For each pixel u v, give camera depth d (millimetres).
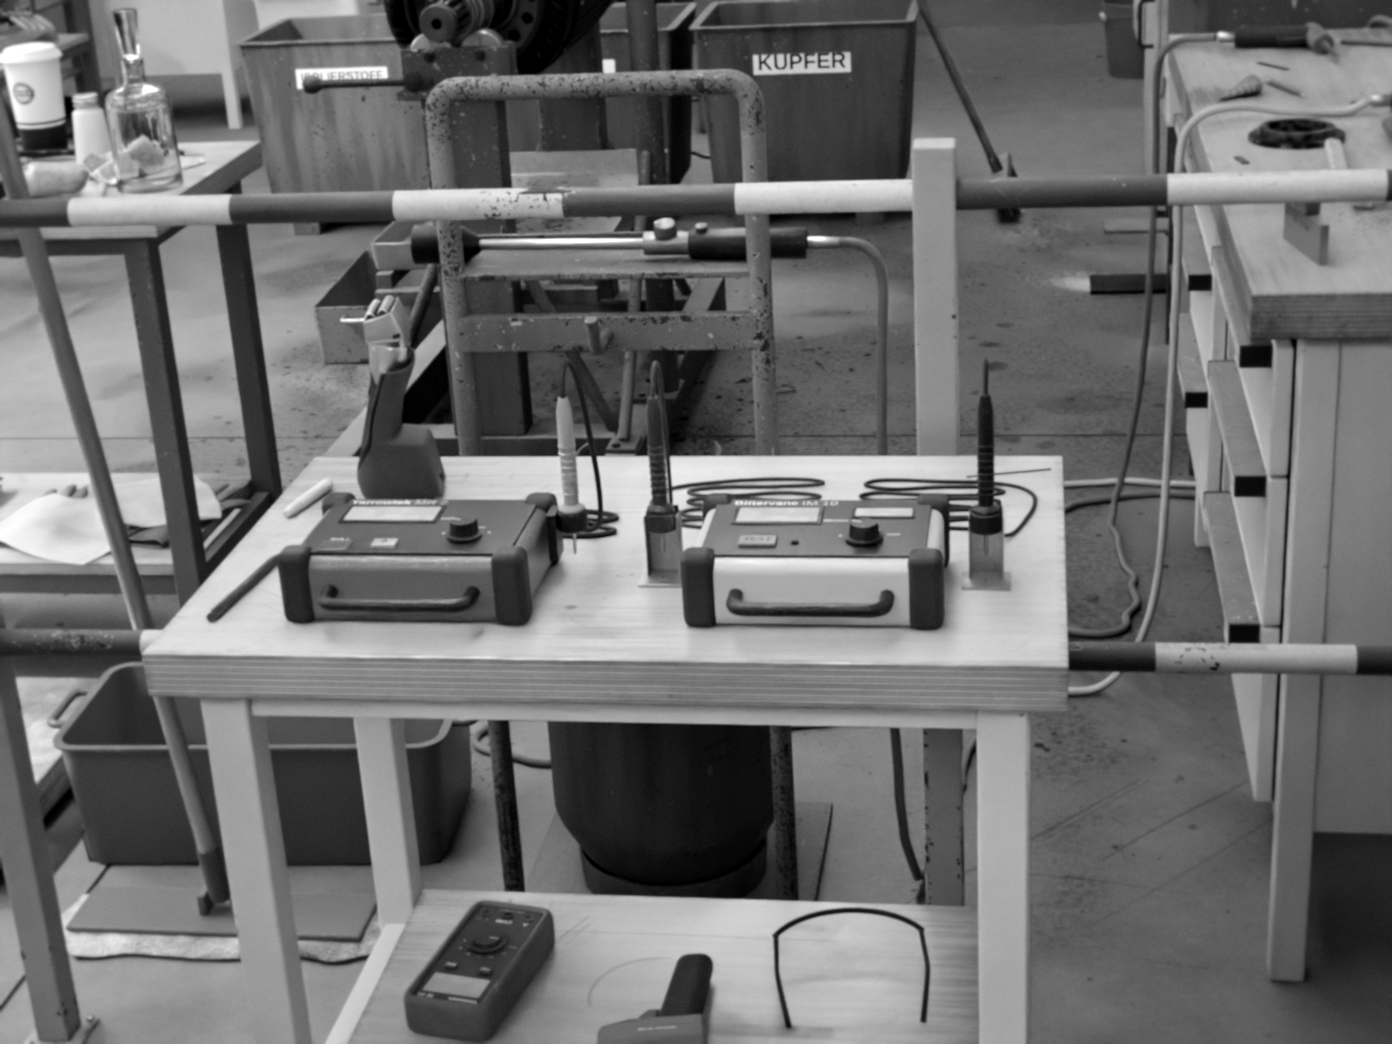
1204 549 3745
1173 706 3208
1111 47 7715
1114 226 5202
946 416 2103
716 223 6092
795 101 5852
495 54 3846
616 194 2079
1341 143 2735
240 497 3602
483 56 3845
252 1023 1919
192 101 8367
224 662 1748
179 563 3314
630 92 2273
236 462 4454
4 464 4527
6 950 2768
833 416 4506
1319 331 2208
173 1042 2559
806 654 1682
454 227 2361
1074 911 2709
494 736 2590
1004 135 6948
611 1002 2096
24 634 2371
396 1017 2094
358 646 1745
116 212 2161
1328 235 2271
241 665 1747
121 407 4841
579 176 4778
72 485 3640
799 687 1678
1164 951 2616
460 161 3922
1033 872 2800
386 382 1984
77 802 2922
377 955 2234
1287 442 2341
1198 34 3616
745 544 1733
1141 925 2671
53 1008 2544
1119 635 3445
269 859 1853
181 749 2617
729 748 2632
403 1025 2081
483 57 3846
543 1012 2087
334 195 2128
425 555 1764
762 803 2697
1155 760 3058
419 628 1771
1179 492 3968
